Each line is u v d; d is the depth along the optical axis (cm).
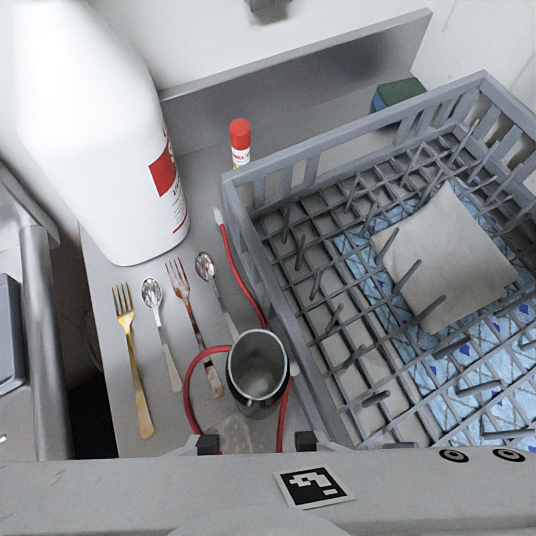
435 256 45.3
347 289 43.6
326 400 28.3
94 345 92.1
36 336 40.2
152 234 41.6
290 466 9.2
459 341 34.4
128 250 41.8
